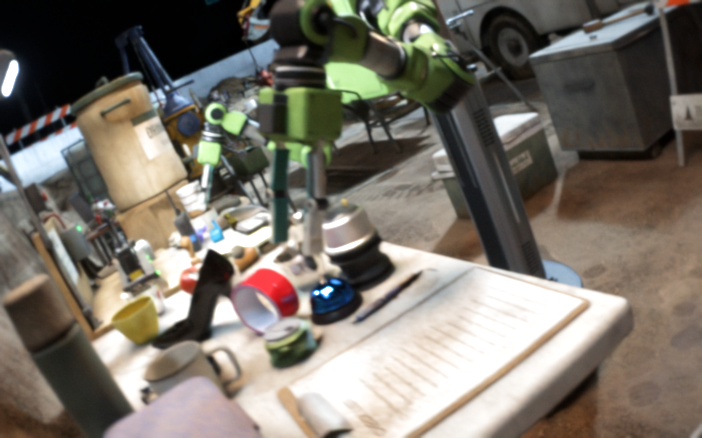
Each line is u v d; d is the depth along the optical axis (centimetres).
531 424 49.2
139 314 101.6
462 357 58.4
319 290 81.5
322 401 60.6
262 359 78.9
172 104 431.6
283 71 65.4
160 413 54.0
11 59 107.1
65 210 740.5
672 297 161.2
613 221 227.3
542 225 256.7
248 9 1082.6
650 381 133.9
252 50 1436.5
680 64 269.7
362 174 511.9
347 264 85.4
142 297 109.8
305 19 62.9
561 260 218.8
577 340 52.4
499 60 641.7
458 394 52.7
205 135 158.5
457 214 311.6
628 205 233.7
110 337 118.3
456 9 652.6
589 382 146.7
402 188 416.3
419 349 63.6
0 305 259.6
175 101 432.3
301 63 65.1
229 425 47.0
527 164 292.2
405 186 417.8
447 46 93.6
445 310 69.5
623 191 248.5
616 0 457.5
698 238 182.4
